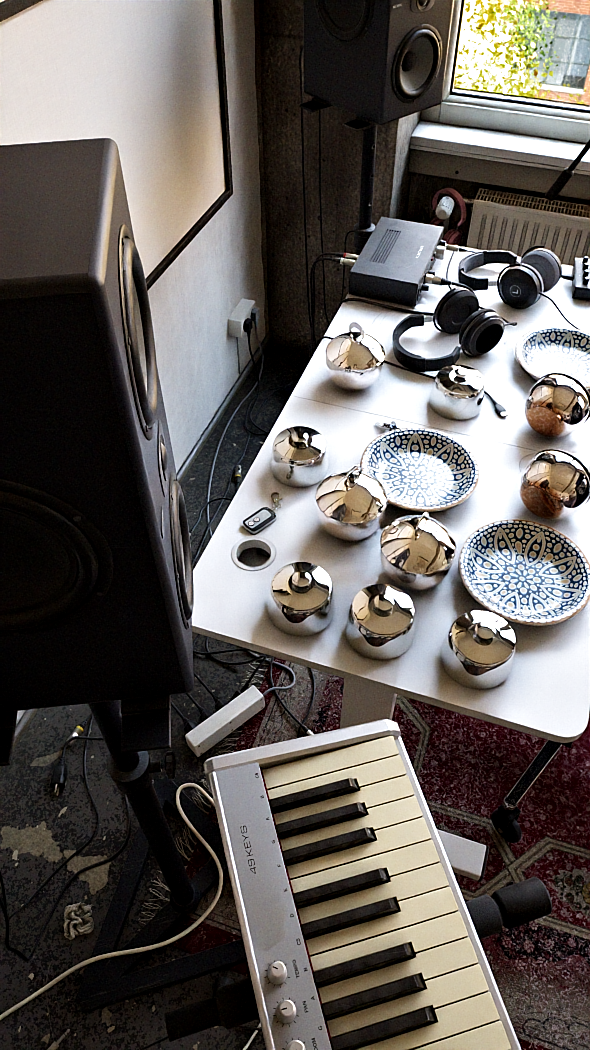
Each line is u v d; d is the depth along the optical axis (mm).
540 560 1189
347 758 827
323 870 759
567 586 1154
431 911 725
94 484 560
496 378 1496
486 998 676
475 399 1388
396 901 738
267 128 2346
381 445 1335
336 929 716
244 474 2473
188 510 2370
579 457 1262
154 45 1550
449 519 1254
